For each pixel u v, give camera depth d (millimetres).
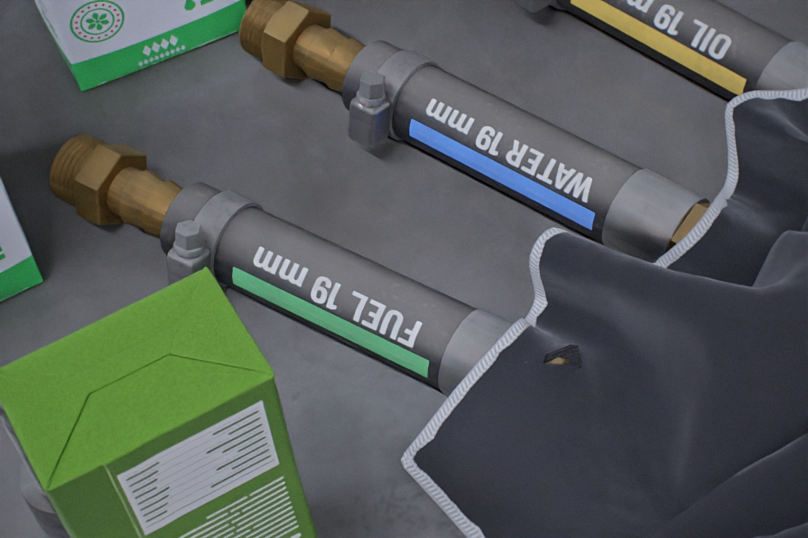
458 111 606
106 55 659
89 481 420
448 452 543
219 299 443
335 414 569
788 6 659
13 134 660
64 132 658
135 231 625
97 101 666
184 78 669
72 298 609
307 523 486
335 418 568
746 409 519
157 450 425
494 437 536
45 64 681
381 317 558
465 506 537
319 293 568
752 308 510
